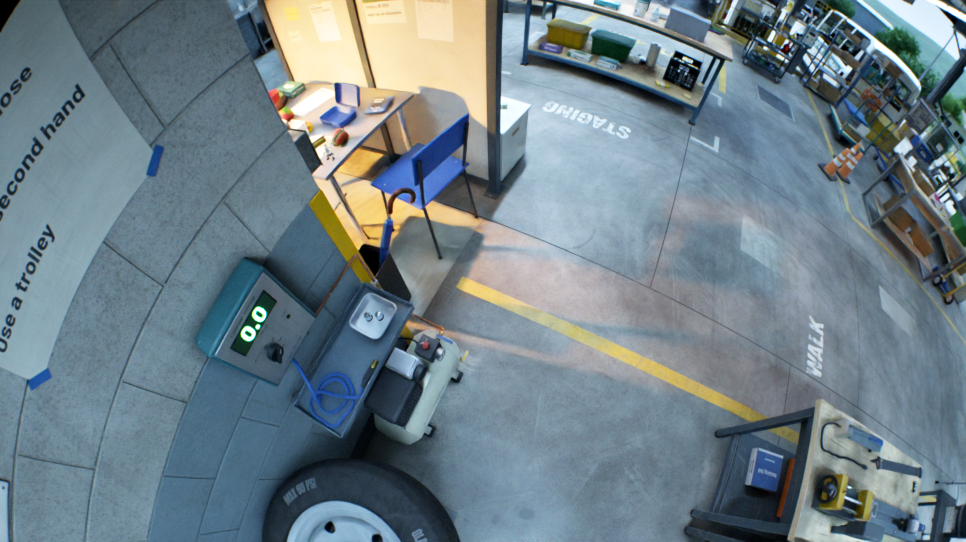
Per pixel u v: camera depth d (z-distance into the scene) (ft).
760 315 6.802
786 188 8.521
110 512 0.951
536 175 7.520
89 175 0.525
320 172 4.303
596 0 6.412
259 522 2.877
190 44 0.679
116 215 0.783
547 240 6.926
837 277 7.551
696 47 6.570
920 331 7.491
